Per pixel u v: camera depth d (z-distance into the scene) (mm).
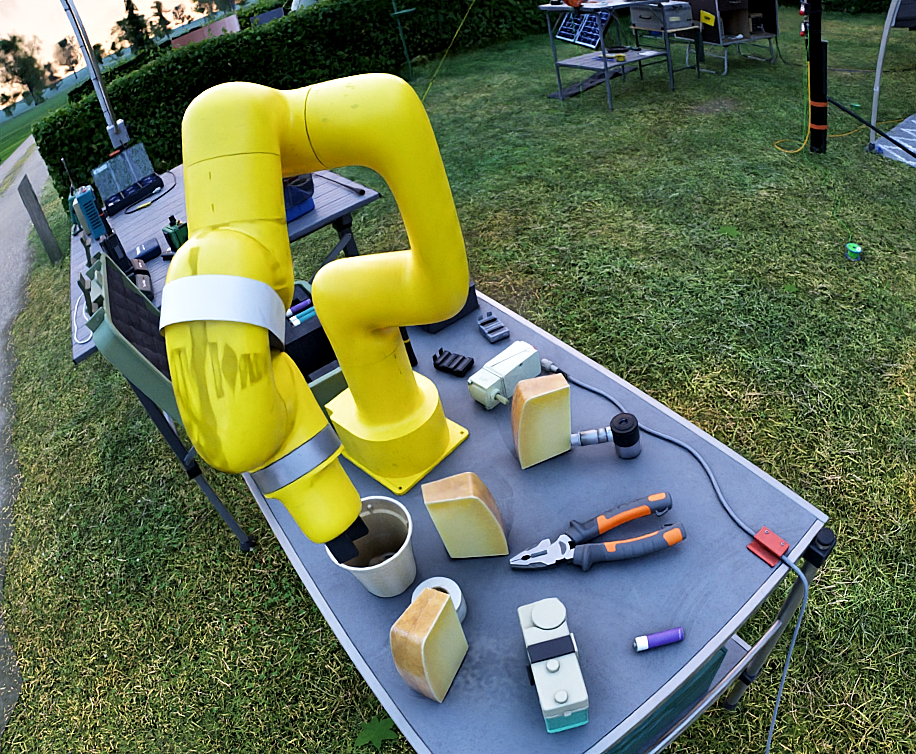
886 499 1171
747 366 1620
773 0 3855
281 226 435
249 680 1197
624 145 3018
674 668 510
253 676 1204
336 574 676
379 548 678
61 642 1318
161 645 1292
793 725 868
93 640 1315
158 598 1407
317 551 706
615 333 1849
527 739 490
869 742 789
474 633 588
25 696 1184
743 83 3770
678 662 513
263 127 409
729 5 3551
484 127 3600
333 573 677
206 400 386
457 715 522
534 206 2620
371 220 2835
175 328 379
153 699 1169
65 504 1705
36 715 1140
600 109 3529
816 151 2627
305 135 464
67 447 2000
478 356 924
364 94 446
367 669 577
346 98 449
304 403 460
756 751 855
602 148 2965
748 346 1681
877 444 1296
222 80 4488
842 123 2972
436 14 5247
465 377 894
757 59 4337
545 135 3297
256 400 392
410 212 515
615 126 3234
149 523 1589
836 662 932
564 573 620
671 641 523
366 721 1090
